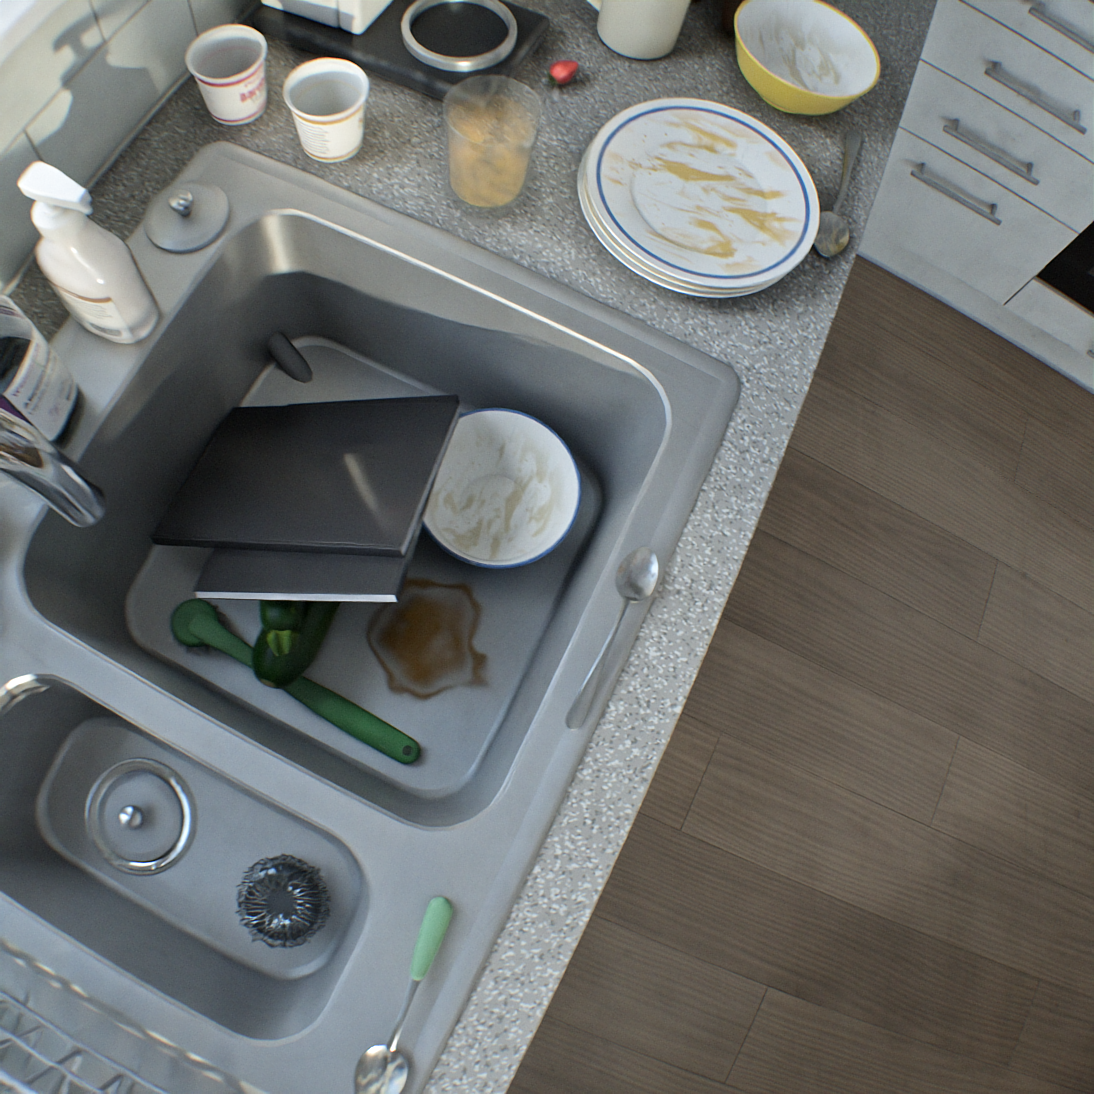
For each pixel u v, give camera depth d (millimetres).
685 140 697
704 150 697
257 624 739
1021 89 1179
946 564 1651
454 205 674
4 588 543
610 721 575
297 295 757
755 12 725
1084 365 1775
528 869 539
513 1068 502
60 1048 468
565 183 694
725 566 616
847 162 733
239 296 699
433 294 681
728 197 685
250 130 674
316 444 720
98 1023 478
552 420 778
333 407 754
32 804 607
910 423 1734
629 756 570
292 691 700
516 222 677
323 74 637
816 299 693
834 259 708
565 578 785
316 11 672
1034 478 1740
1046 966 1442
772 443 649
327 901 618
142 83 636
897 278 1839
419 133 692
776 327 679
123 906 585
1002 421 1770
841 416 1713
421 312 712
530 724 574
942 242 1611
